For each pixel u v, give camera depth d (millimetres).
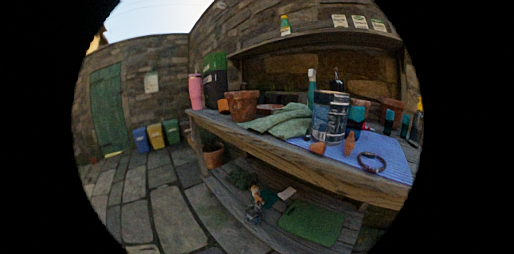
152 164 1444
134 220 478
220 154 1397
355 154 168
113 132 1449
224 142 1754
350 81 467
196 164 1560
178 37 2029
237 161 1237
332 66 529
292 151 221
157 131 1907
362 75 405
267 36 742
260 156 355
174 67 2219
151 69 1866
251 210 555
